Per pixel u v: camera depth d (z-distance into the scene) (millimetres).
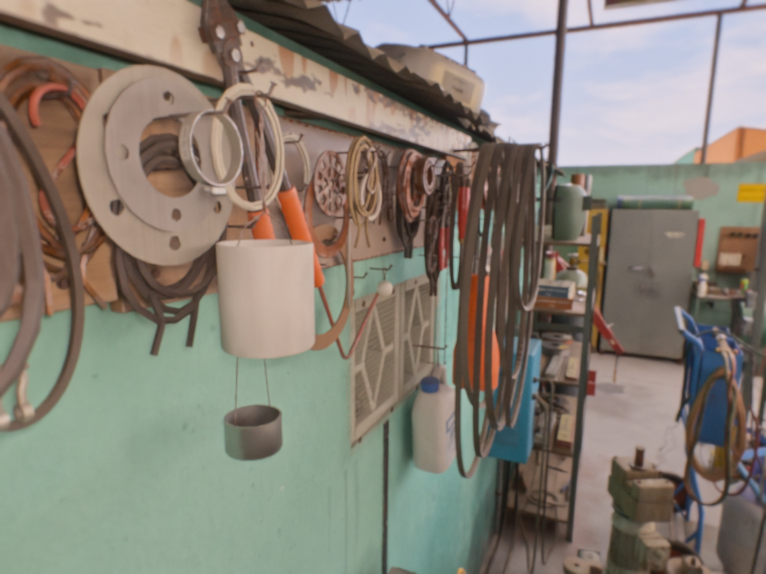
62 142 431
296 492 869
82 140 368
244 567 751
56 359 464
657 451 3807
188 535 639
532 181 1269
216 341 657
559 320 3508
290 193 600
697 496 2388
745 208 5755
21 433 441
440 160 1371
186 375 613
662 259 5787
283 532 841
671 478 3004
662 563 2071
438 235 1230
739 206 5775
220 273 471
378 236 1041
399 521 1370
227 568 715
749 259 5798
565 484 3129
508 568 2569
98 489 515
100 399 509
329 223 854
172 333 588
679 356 5874
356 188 789
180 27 462
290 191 599
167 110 430
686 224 5634
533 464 3366
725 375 2045
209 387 652
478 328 1128
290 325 473
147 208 420
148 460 571
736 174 5739
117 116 388
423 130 1063
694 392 2326
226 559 711
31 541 457
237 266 455
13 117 349
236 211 639
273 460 798
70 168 439
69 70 432
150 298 457
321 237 797
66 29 369
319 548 962
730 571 2405
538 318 3595
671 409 4594
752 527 2294
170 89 431
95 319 497
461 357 1108
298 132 749
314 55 811
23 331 286
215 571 692
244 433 549
